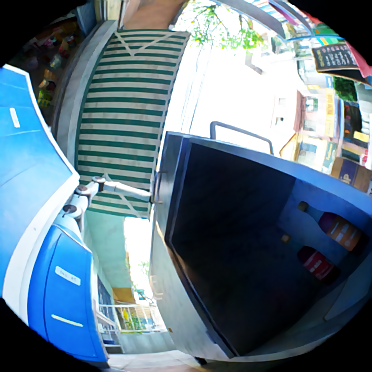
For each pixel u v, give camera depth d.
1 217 0.057
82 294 0.195
